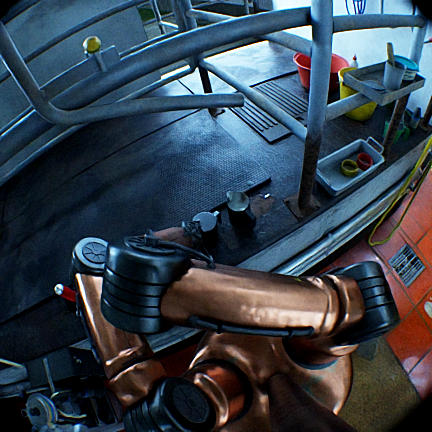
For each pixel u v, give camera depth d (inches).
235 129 49.79
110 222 41.72
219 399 12.81
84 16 44.96
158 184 44.32
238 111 52.06
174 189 42.89
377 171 37.77
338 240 47.51
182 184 43.16
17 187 56.28
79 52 51.96
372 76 25.37
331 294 10.36
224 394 13.00
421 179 44.67
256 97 32.24
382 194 49.29
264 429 13.46
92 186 48.06
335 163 39.85
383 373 40.41
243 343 17.85
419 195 63.11
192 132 50.75
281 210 37.40
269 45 72.22
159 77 69.76
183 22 36.21
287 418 4.88
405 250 56.94
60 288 23.41
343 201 37.67
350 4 40.90
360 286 11.70
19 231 46.11
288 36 19.13
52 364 29.38
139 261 8.69
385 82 23.19
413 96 41.74
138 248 9.39
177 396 10.80
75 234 41.91
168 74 72.32
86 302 14.60
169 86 65.42
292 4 58.10
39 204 49.32
